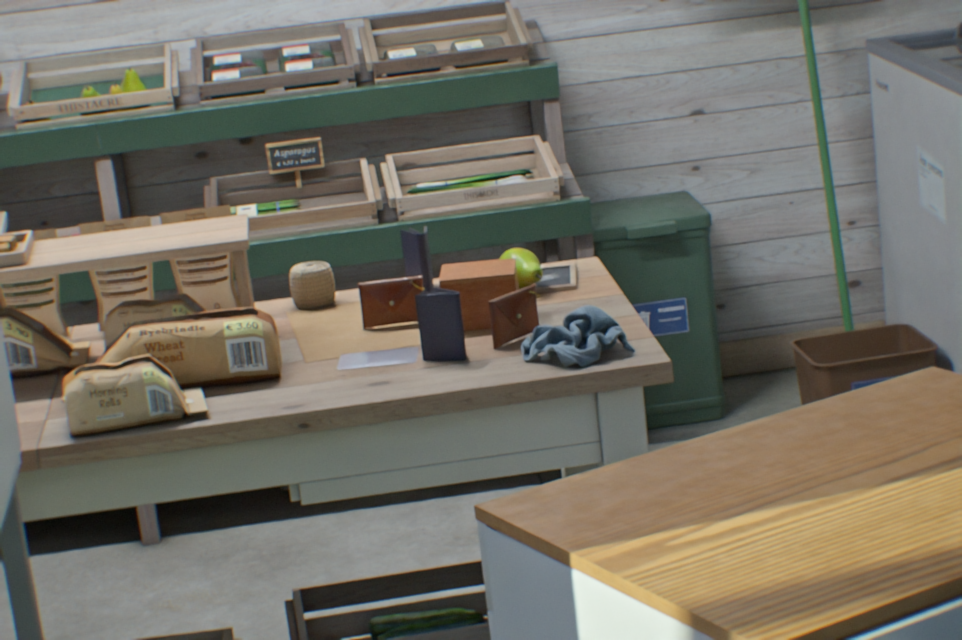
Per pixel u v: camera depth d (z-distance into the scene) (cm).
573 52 562.1
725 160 573.7
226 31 551.1
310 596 387.6
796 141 574.5
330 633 389.9
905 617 237.4
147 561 499.1
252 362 333.6
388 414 319.6
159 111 517.1
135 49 539.8
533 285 343.1
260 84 517.3
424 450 326.8
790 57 569.6
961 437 285.2
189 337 332.6
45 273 344.3
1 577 499.5
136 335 332.7
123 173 551.6
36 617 305.8
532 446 328.5
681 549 258.1
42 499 322.2
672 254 539.9
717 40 565.5
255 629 453.2
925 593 239.3
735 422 549.0
